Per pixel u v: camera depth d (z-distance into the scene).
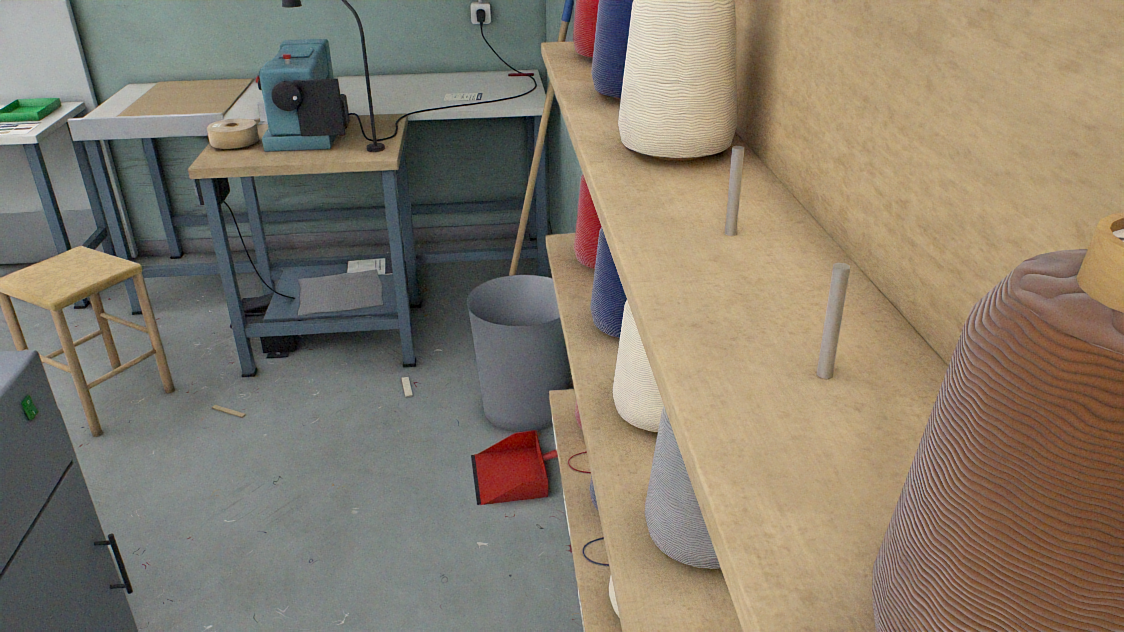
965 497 0.287
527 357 2.689
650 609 0.816
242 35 3.678
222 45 3.690
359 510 2.532
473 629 2.148
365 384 3.113
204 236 4.090
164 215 3.961
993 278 0.498
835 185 0.714
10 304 2.796
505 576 2.300
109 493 2.612
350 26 3.702
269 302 3.286
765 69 0.872
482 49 3.800
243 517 2.513
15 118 3.416
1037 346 0.261
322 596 2.248
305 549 2.397
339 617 2.187
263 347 3.297
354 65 3.781
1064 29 0.425
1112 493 0.250
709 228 0.745
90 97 3.687
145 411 2.984
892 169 0.613
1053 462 0.258
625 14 1.024
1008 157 0.477
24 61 3.594
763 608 0.381
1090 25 0.407
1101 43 0.401
